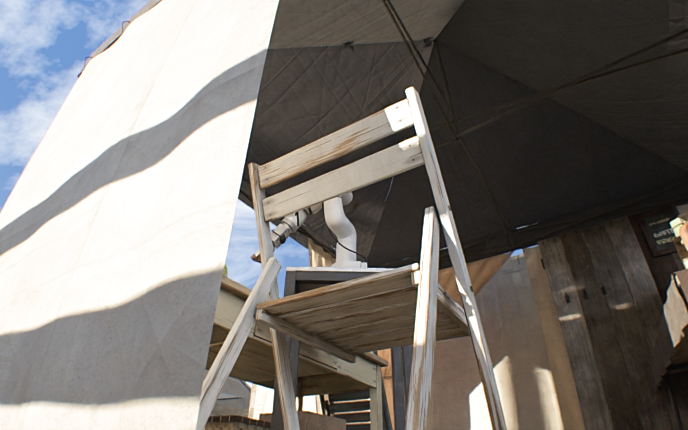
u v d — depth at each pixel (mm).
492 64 2872
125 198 729
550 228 3318
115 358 489
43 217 982
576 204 3205
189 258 486
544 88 2805
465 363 3826
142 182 729
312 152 911
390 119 820
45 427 488
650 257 2661
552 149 3009
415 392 445
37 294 744
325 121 2885
